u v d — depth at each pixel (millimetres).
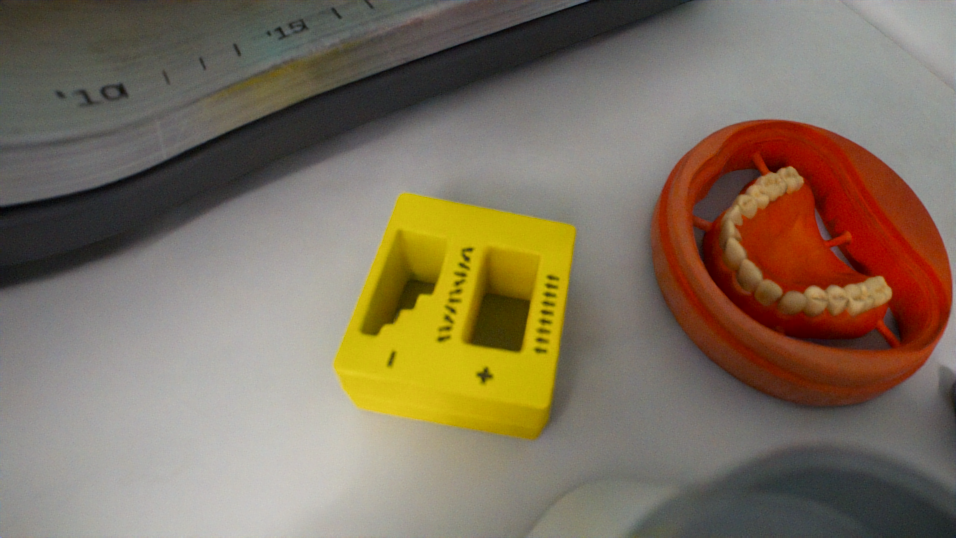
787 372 142
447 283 131
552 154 198
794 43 262
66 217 129
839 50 266
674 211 159
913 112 247
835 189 185
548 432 143
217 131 140
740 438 149
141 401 130
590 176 195
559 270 138
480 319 158
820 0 292
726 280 162
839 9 291
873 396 148
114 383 132
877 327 161
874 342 172
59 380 131
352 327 122
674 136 212
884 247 169
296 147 163
